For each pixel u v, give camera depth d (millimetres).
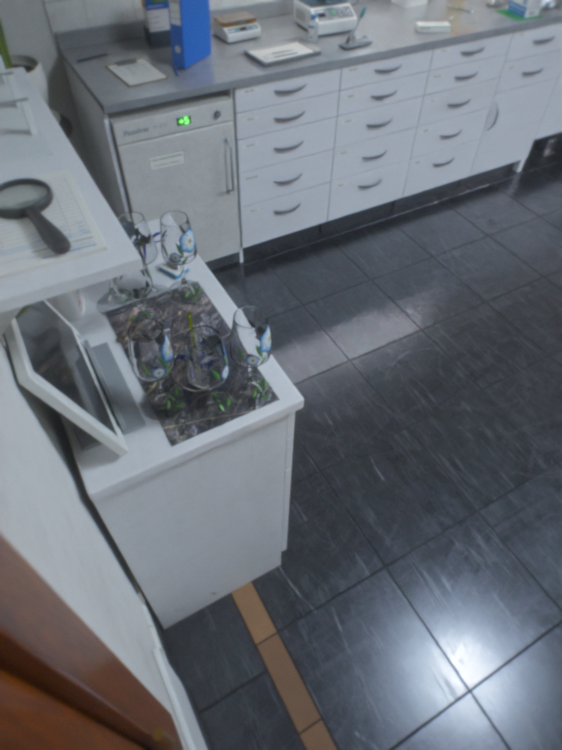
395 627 1595
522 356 2332
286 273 2667
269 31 2352
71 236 669
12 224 683
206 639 1562
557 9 2655
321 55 2179
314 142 2411
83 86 2005
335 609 1625
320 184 2604
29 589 270
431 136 2753
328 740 1409
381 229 2932
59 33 2111
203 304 1213
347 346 2348
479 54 2543
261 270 2677
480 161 3088
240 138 2210
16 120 875
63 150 822
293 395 1050
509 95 2836
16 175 772
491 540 1780
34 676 253
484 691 1491
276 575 1688
